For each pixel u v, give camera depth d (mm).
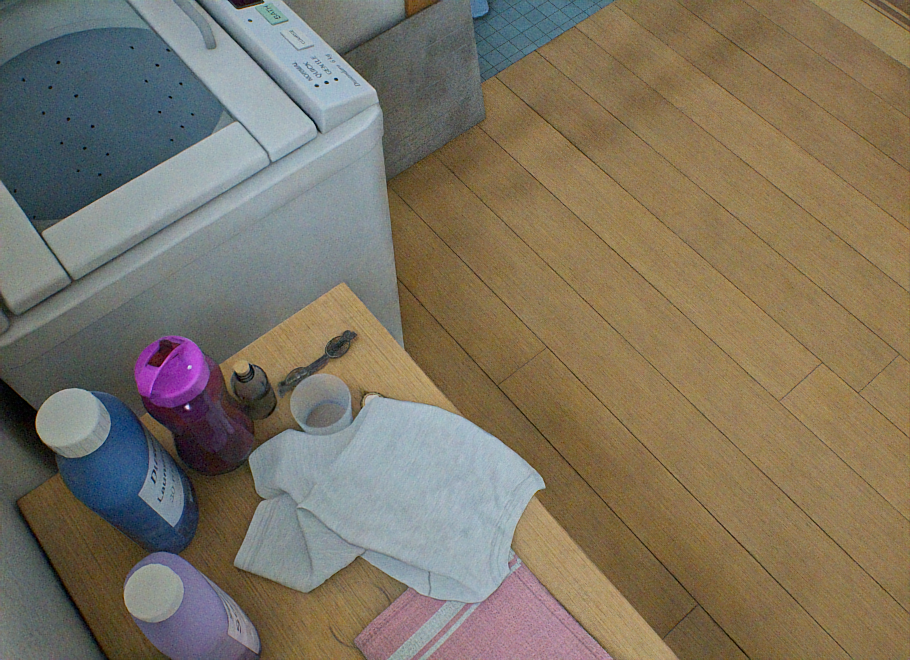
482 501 884
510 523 877
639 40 2475
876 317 2028
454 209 2181
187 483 859
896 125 2319
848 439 1878
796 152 2273
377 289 1423
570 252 2117
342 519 850
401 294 2057
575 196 2201
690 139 2294
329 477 875
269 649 820
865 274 2086
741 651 1664
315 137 1077
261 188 1039
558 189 2212
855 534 1775
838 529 1780
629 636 826
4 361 956
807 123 2322
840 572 1738
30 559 819
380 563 857
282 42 1107
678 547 1762
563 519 1790
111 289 981
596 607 840
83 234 971
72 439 658
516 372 1956
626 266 2097
